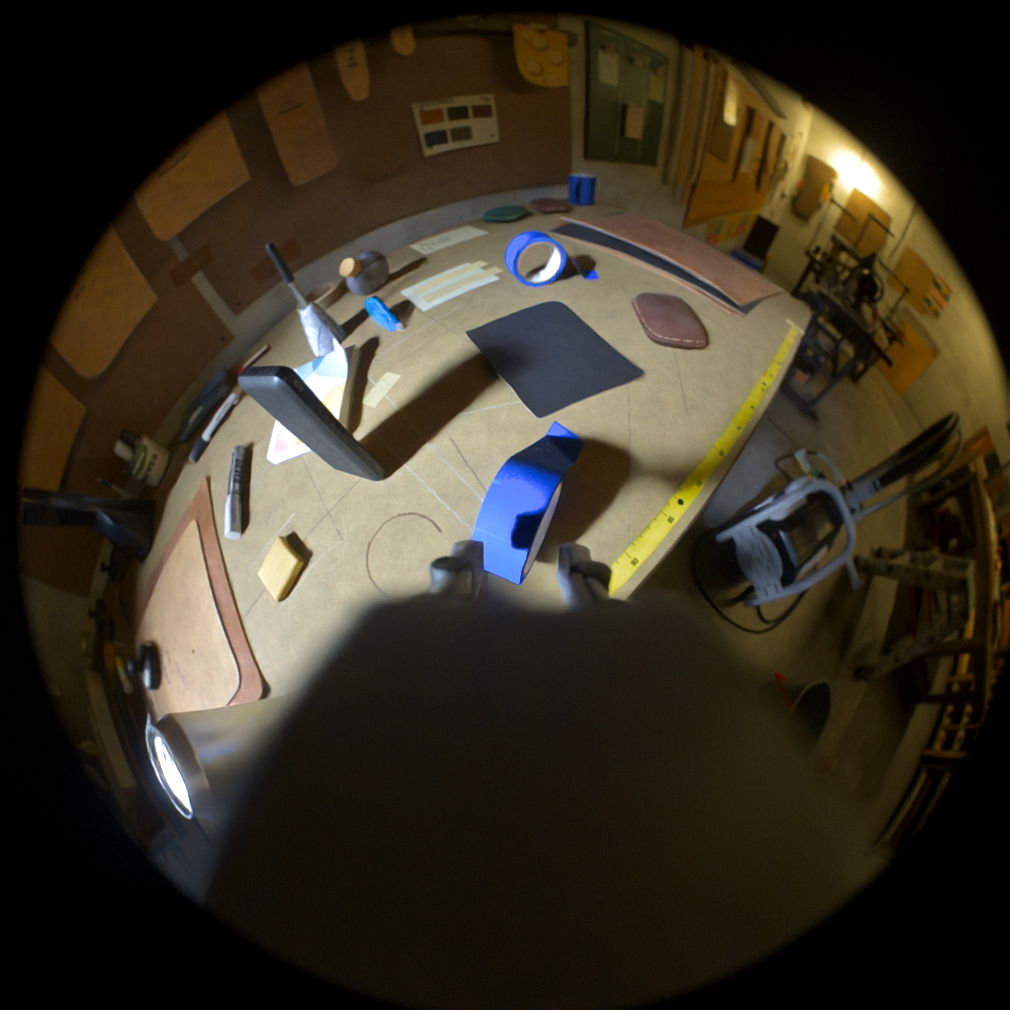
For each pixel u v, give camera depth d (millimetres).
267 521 245
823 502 760
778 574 809
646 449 248
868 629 841
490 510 153
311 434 175
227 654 193
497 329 306
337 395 268
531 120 279
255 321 360
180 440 319
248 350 376
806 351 1029
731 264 387
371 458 220
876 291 433
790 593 729
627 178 571
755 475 1174
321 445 192
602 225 429
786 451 1213
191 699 169
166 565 229
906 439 1240
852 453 1198
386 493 246
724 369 282
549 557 221
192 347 272
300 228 277
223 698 176
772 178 731
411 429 267
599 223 434
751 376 279
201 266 176
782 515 804
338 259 396
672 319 270
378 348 315
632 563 216
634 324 308
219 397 321
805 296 1346
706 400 265
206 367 330
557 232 413
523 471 161
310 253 338
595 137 368
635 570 214
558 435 255
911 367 1081
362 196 303
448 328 317
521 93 187
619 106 249
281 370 117
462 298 341
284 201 205
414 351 306
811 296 1298
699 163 552
